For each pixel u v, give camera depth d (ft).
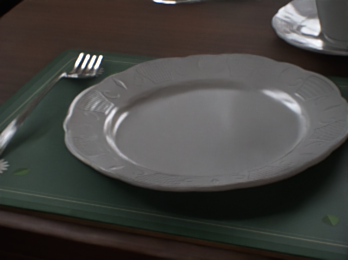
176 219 2.158
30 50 3.046
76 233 2.166
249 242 2.068
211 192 2.245
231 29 3.098
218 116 2.519
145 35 3.096
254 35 3.047
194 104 2.585
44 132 2.540
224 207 2.188
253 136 2.419
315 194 2.213
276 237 2.077
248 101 2.582
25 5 3.382
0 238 2.244
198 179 2.200
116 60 2.901
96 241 2.142
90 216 2.189
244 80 2.646
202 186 2.140
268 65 2.668
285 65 2.652
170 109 2.568
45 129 2.554
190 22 3.167
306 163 2.200
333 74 2.778
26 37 3.137
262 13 3.197
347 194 2.205
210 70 2.689
